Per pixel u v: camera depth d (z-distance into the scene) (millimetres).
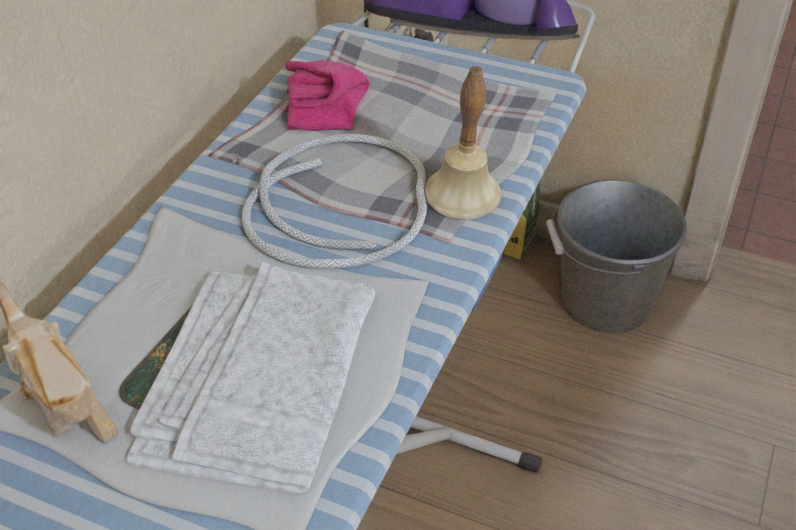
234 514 760
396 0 1305
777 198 2388
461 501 1778
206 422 804
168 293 939
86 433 819
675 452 1850
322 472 787
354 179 1062
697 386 1965
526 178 1061
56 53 952
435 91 1184
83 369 870
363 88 1174
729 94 1853
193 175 1072
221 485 780
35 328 800
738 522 1739
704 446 1859
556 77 1205
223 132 1132
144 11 1064
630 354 2029
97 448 807
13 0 881
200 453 790
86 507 768
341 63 1170
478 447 1840
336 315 884
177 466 789
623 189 2072
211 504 767
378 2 1316
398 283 944
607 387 1966
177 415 815
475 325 2094
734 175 1971
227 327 887
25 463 799
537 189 2142
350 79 1145
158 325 908
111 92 1049
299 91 1133
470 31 1295
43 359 789
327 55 1248
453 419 1913
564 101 1167
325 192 1046
